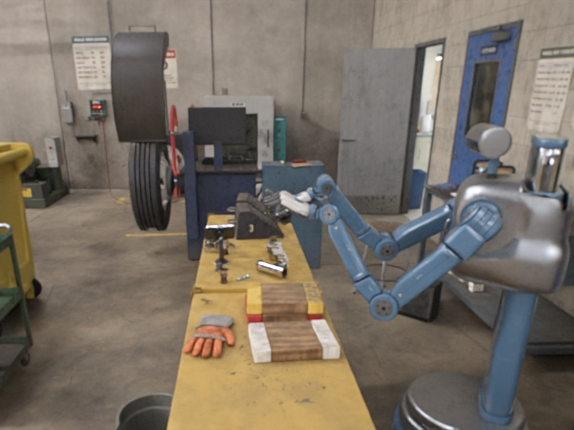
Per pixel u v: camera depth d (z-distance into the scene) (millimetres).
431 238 5681
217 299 1842
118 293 4324
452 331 3582
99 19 7809
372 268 4826
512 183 1853
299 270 2119
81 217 6877
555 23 3432
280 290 1709
